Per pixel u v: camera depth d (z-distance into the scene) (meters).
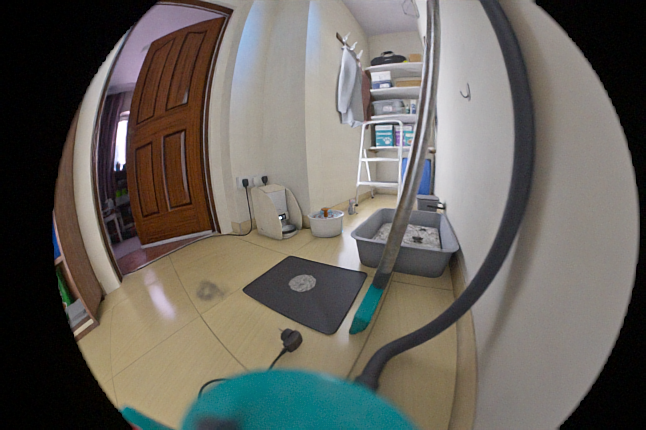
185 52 0.359
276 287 0.499
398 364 0.252
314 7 0.487
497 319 0.157
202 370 0.179
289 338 0.289
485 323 0.190
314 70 0.771
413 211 0.899
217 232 1.025
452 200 0.686
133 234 0.925
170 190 0.762
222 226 0.965
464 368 0.177
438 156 1.319
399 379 0.218
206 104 0.689
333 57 0.900
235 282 0.510
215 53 0.520
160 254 0.647
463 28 0.133
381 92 1.547
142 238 0.679
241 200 0.943
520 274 0.133
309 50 0.666
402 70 1.385
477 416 0.068
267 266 0.625
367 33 1.339
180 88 0.519
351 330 0.327
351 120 1.127
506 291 0.158
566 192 0.057
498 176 0.221
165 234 0.807
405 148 1.670
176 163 0.734
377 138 1.805
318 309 0.415
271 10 0.478
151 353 0.134
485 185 0.290
